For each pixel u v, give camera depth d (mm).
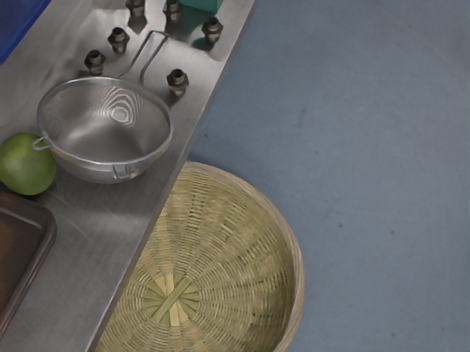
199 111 818
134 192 762
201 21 904
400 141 1027
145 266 945
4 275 704
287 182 1003
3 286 697
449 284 885
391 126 1044
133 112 825
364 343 853
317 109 1075
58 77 868
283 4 1216
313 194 988
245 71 1131
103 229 739
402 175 992
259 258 927
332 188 991
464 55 1117
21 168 715
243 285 916
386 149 1021
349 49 1143
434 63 1111
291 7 1210
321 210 972
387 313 873
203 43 881
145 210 748
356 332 863
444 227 936
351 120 1057
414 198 968
